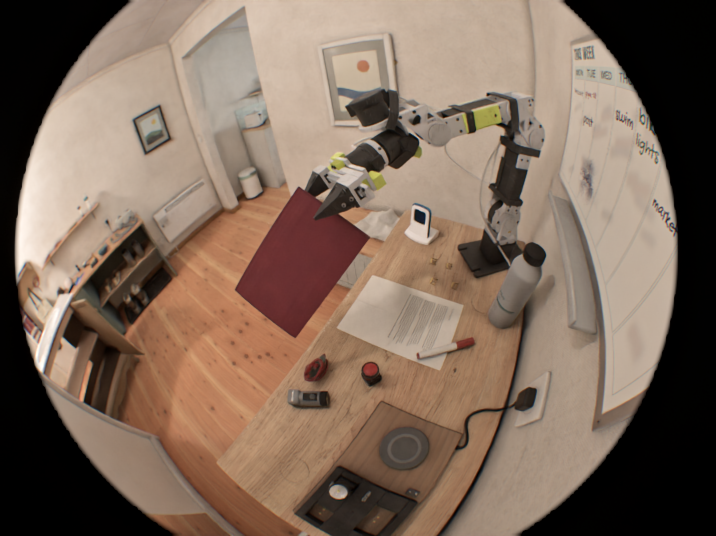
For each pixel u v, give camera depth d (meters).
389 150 0.387
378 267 0.660
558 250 0.370
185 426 0.973
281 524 0.547
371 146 0.380
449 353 0.447
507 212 0.473
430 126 0.351
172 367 1.308
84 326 1.007
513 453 0.202
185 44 1.246
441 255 0.657
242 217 2.678
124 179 1.580
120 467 0.318
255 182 2.884
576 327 0.164
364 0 0.659
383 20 0.718
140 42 0.853
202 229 2.664
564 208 0.311
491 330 0.460
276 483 0.276
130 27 0.516
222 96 2.246
